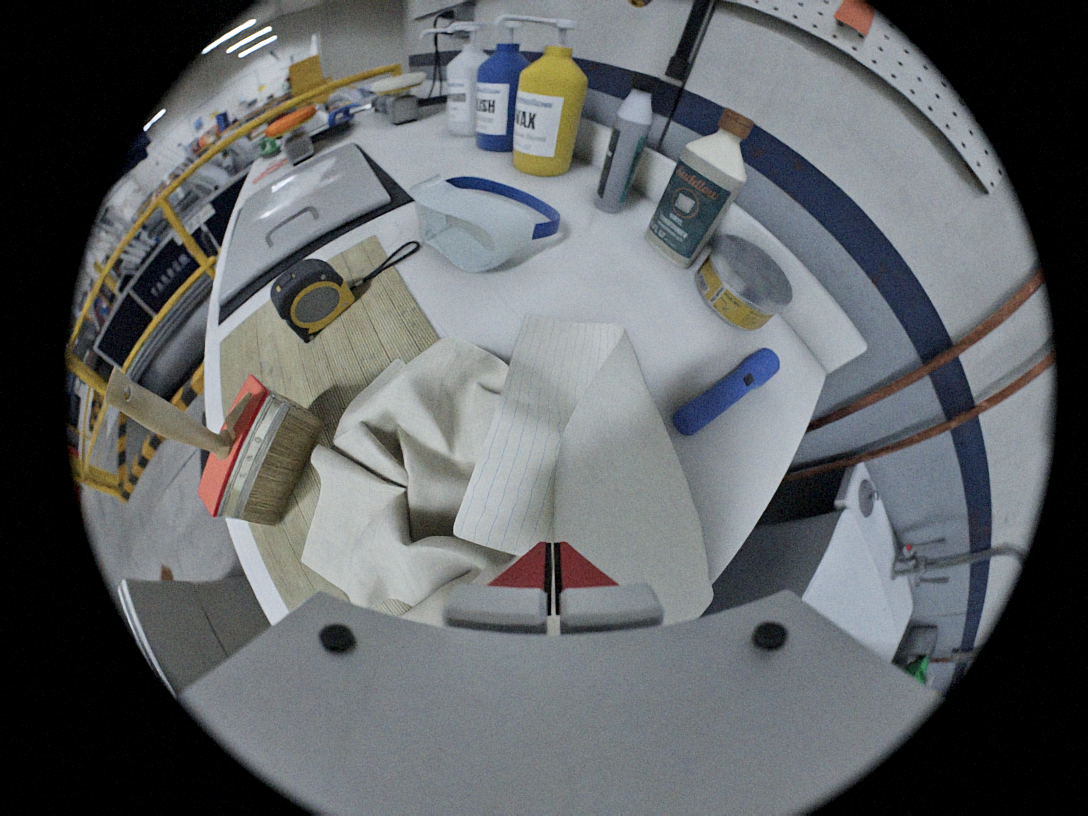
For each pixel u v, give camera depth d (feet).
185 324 3.728
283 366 0.656
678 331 0.938
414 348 0.755
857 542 0.876
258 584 0.389
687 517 0.595
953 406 0.462
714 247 0.926
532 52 1.061
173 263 2.328
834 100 0.349
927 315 0.500
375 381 0.693
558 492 0.379
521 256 0.970
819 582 1.185
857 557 0.885
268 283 0.773
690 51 0.555
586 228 1.100
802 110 0.490
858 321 0.830
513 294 0.891
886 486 0.919
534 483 0.515
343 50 9.276
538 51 1.034
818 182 0.659
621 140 0.845
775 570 1.003
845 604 0.995
